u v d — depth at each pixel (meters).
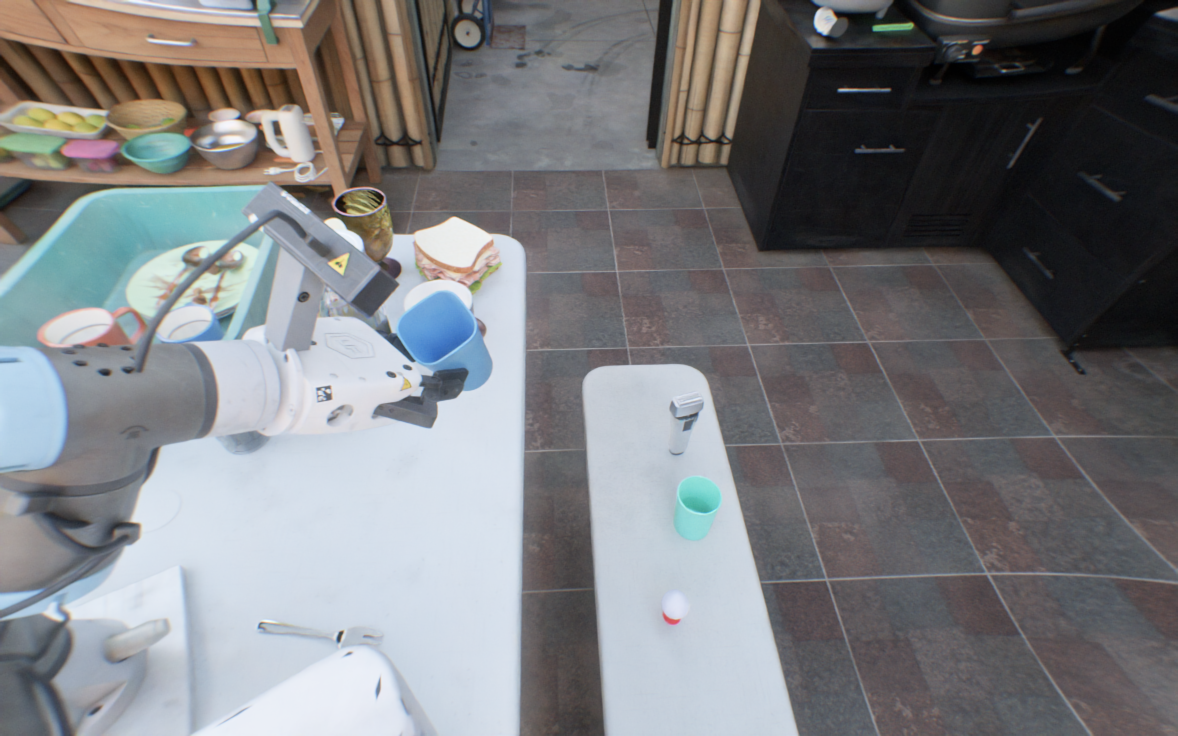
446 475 0.851
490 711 0.659
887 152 2.109
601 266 2.352
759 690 0.958
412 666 0.687
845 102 1.975
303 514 0.808
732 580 1.074
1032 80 2.031
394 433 0.897
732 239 2.481
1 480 0.352
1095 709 1.386
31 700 0.512
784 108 2.100
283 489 0.832
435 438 0.892
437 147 2.871
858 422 1.872
